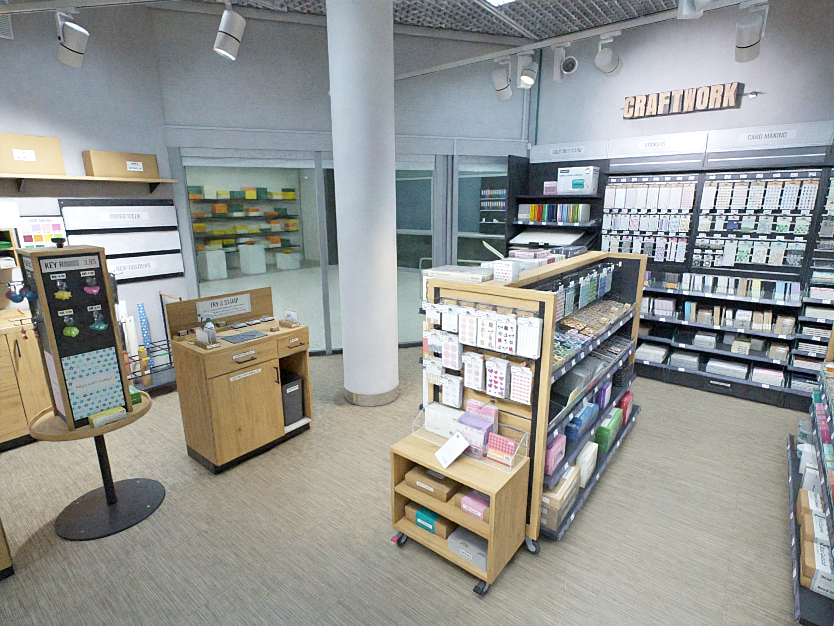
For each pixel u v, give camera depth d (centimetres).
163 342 446.0
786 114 384.8
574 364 233.2
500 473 196.8
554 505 216.8
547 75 502.1
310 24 431.0
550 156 509.6
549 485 212.9
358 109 327.8
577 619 189.2
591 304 317.8
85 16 359.5
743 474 289.6
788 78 379.5
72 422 225.0
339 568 215.8
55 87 351.7
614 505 260.3
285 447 322.8
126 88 388.9
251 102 433.2
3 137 315.2
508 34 482.5
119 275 401.1
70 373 222.4
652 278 469.8
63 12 245.4
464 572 213.3
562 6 413.2
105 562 219.7
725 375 406.0
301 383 334.3
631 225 465.9
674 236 449.3
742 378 398.0
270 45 426.3
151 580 209.2
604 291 325.8
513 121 511.7
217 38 230.9
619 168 468.6
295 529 241.7
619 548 227.9
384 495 269.6
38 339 230.4
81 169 372.6
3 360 306.7
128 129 394.7
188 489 275.6
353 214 347.9
